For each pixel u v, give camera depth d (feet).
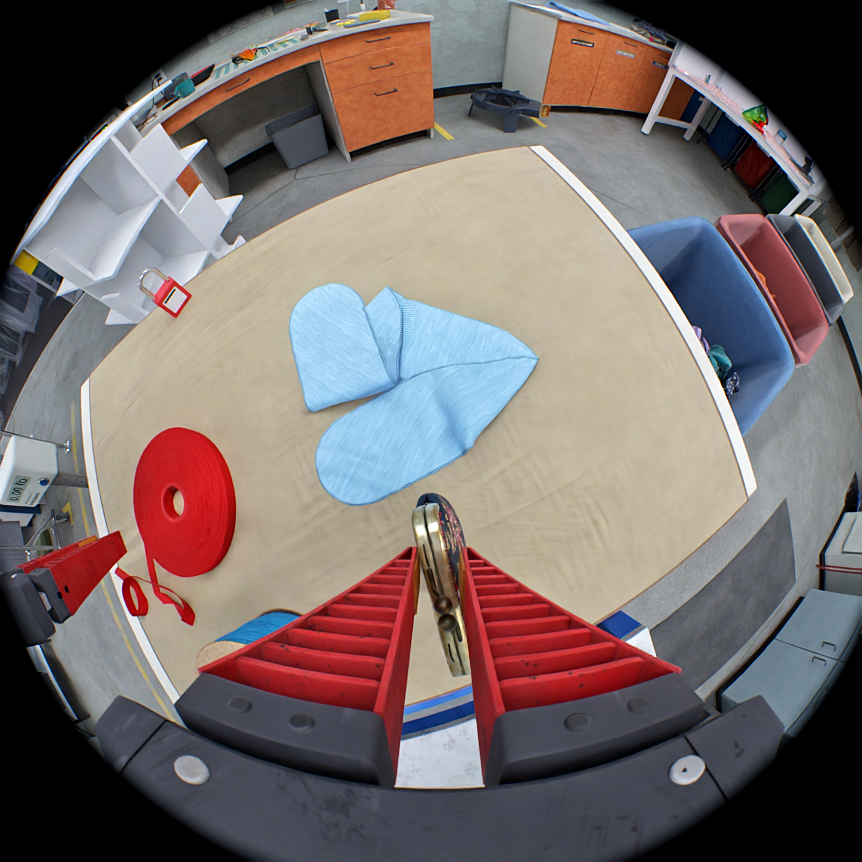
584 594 0.951
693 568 3.626
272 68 2.030
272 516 1.005
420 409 1.021
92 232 1.665
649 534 0.971
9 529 1.972
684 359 1.054
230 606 0.960
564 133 4.816
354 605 0.295
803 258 2.155
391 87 3.260
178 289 1.043
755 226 1.956
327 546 0.990
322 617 0.265
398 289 1.104
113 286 2.364
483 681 0.206
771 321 1.678
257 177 4.767
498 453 1.020
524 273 1.106
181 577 0.973
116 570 0.969
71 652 3.318
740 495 0.975
